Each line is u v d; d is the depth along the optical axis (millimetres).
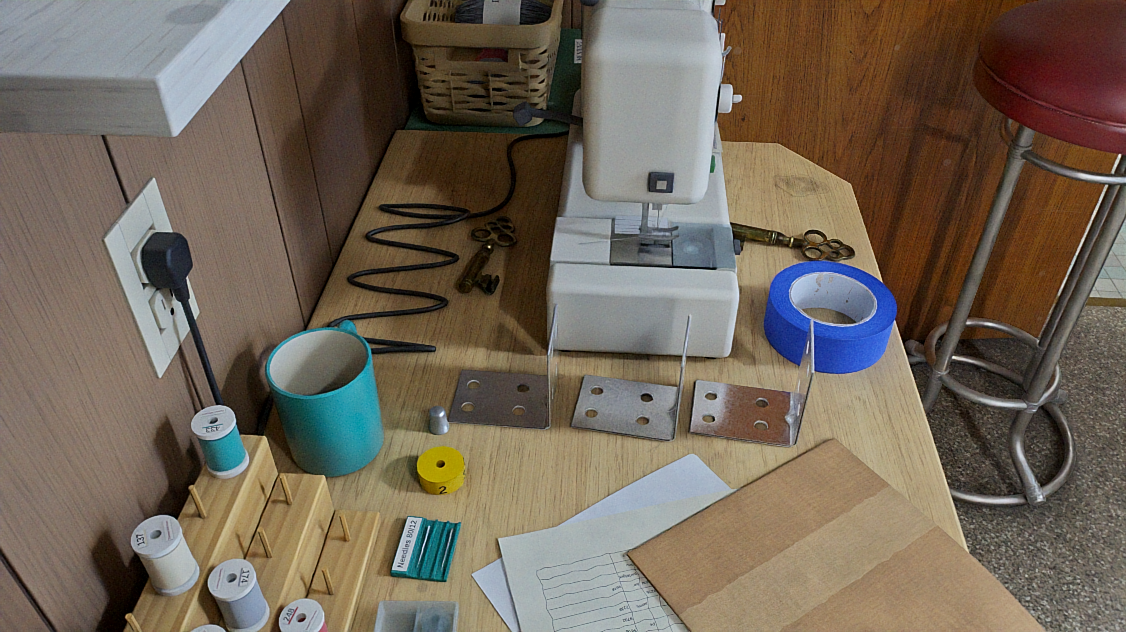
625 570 661
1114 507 1620
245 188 726
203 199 653
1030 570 1518
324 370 750
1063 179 1701
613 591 646
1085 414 1800
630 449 753
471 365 832
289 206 825
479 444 757
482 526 692
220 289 688
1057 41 1207
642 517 698
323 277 931
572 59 1393
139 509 581
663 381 816
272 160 779
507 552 672
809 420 779
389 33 1141
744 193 1060
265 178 766
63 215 487
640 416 779
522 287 921
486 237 974
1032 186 1710
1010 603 640
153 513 600
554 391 783
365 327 873
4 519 449
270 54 763
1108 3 1291
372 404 712
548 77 1217
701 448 754
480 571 661
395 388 808
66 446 499
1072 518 1602
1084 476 1676
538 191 1062
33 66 210
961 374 1890
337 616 619
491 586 651
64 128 216
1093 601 1471
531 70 1160
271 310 793
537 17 1360
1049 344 1478
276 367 707
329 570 648
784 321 820
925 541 676
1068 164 1680
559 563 666
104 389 535
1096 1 1300
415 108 1267
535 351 847
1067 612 1456
